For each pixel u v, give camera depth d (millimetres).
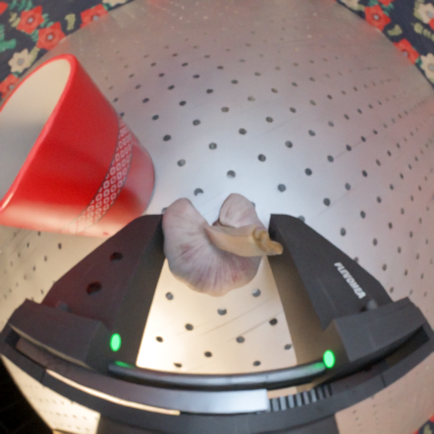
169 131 137
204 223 83
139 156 103
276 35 156
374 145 130
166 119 139
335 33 160
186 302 119
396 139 130
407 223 118
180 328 116
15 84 192
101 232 104
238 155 132
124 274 62
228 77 144
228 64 147
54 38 178
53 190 50
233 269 85
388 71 148
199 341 114
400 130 132
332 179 127
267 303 116
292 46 152
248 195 127
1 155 57
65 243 128
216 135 135
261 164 130
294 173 128
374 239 121
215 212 127
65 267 125
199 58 150
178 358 112
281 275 82
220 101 140
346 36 160
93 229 93
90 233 97
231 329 115
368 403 89
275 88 141
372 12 143
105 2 173
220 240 71
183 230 86
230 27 160
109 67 158
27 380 103
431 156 126
